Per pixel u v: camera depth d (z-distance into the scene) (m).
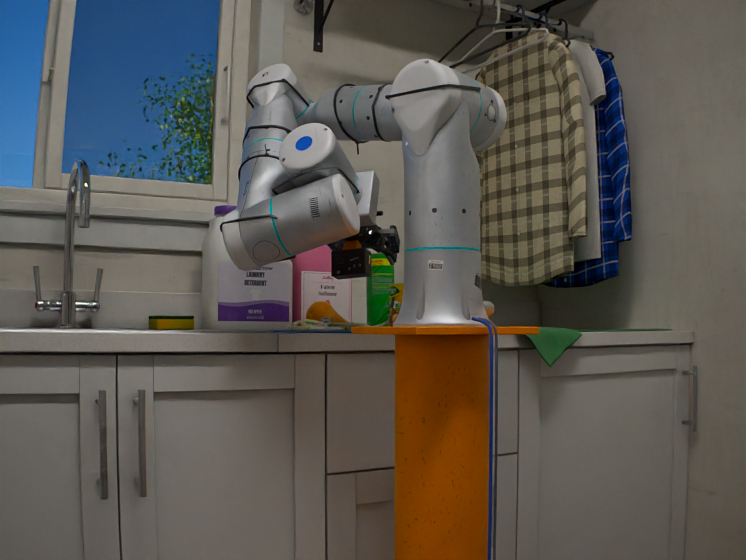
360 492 1.427
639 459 1.851
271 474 1.345
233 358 1.312
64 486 1.156
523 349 1.659
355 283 2.137
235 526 1.304
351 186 1.305
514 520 1.619
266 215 1.210
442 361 1.182
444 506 1.169
